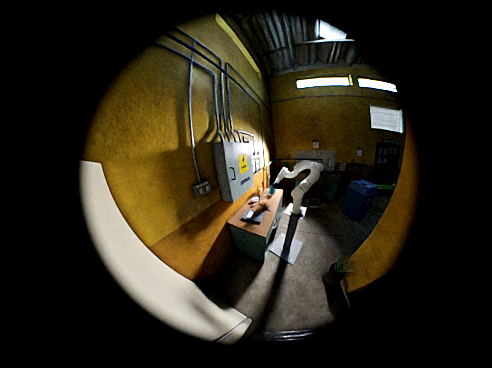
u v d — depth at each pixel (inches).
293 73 64.95
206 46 12.59
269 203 45.27
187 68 12.33
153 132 11.52
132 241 5.73
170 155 15.79
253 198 48.78
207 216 26.09
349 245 28.54
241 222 33.67
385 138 35.13
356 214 40.94
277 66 63.85
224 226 33.55
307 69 54.90
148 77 6.12
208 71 17.87
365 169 59.73
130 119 6.77
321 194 93.80
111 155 5.09
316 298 12.75
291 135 97.18
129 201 8.12
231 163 28.31
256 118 57.41
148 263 5.92
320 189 97.39
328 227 47.90
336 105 58.27
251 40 32.38
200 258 21.31
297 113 84.38
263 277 28.12
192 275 16.85
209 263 24.25
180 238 16.97
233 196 30.08
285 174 35.75
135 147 8.89
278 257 37.85
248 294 20.54
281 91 82.02
